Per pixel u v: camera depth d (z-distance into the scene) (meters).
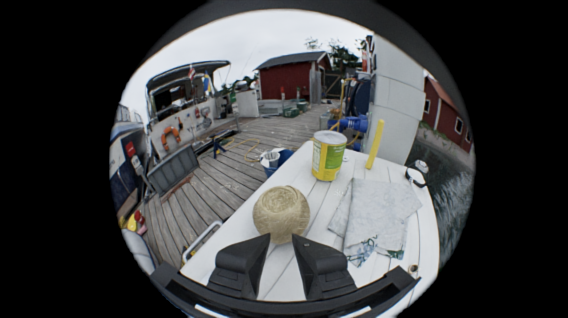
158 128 1.423
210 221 0.743
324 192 0.267
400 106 0.296
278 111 4.101
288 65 5.224
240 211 0.230
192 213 0.775
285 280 0.122
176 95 3.929
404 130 0.331
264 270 0.136
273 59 6.119
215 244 0.163
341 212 0.213
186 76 2.495
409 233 0.140
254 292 0.053
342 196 0.249
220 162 1.414
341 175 0.306
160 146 1.581
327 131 0.290
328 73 6.057
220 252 0.050
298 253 0.094
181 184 1.038
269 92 6.741
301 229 0.156
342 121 0.523
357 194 0.230
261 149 1.629
